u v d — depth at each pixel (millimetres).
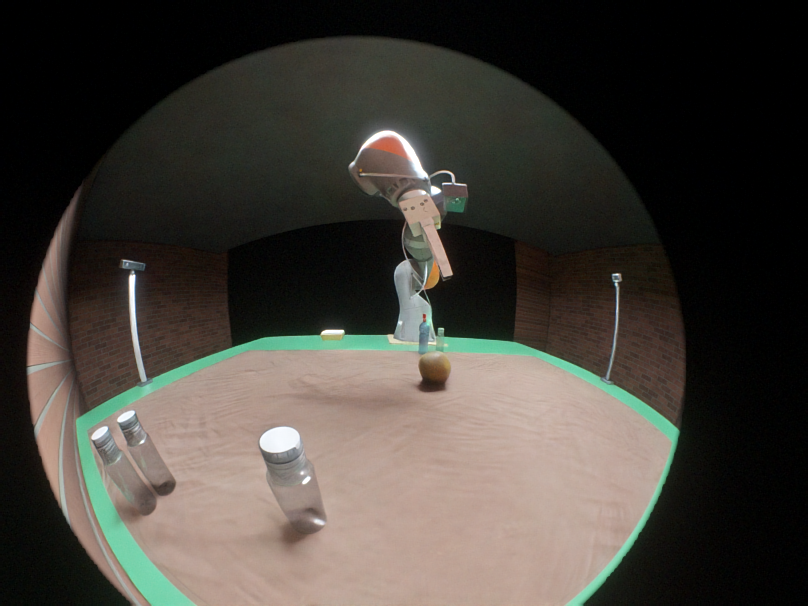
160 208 799
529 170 544
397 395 369
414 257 774
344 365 574
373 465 195
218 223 1782
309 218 2341
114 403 229
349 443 235
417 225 274
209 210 1373
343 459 206
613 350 240
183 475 138
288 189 1473
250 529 104
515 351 761
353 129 658
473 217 1912
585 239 898
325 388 410
